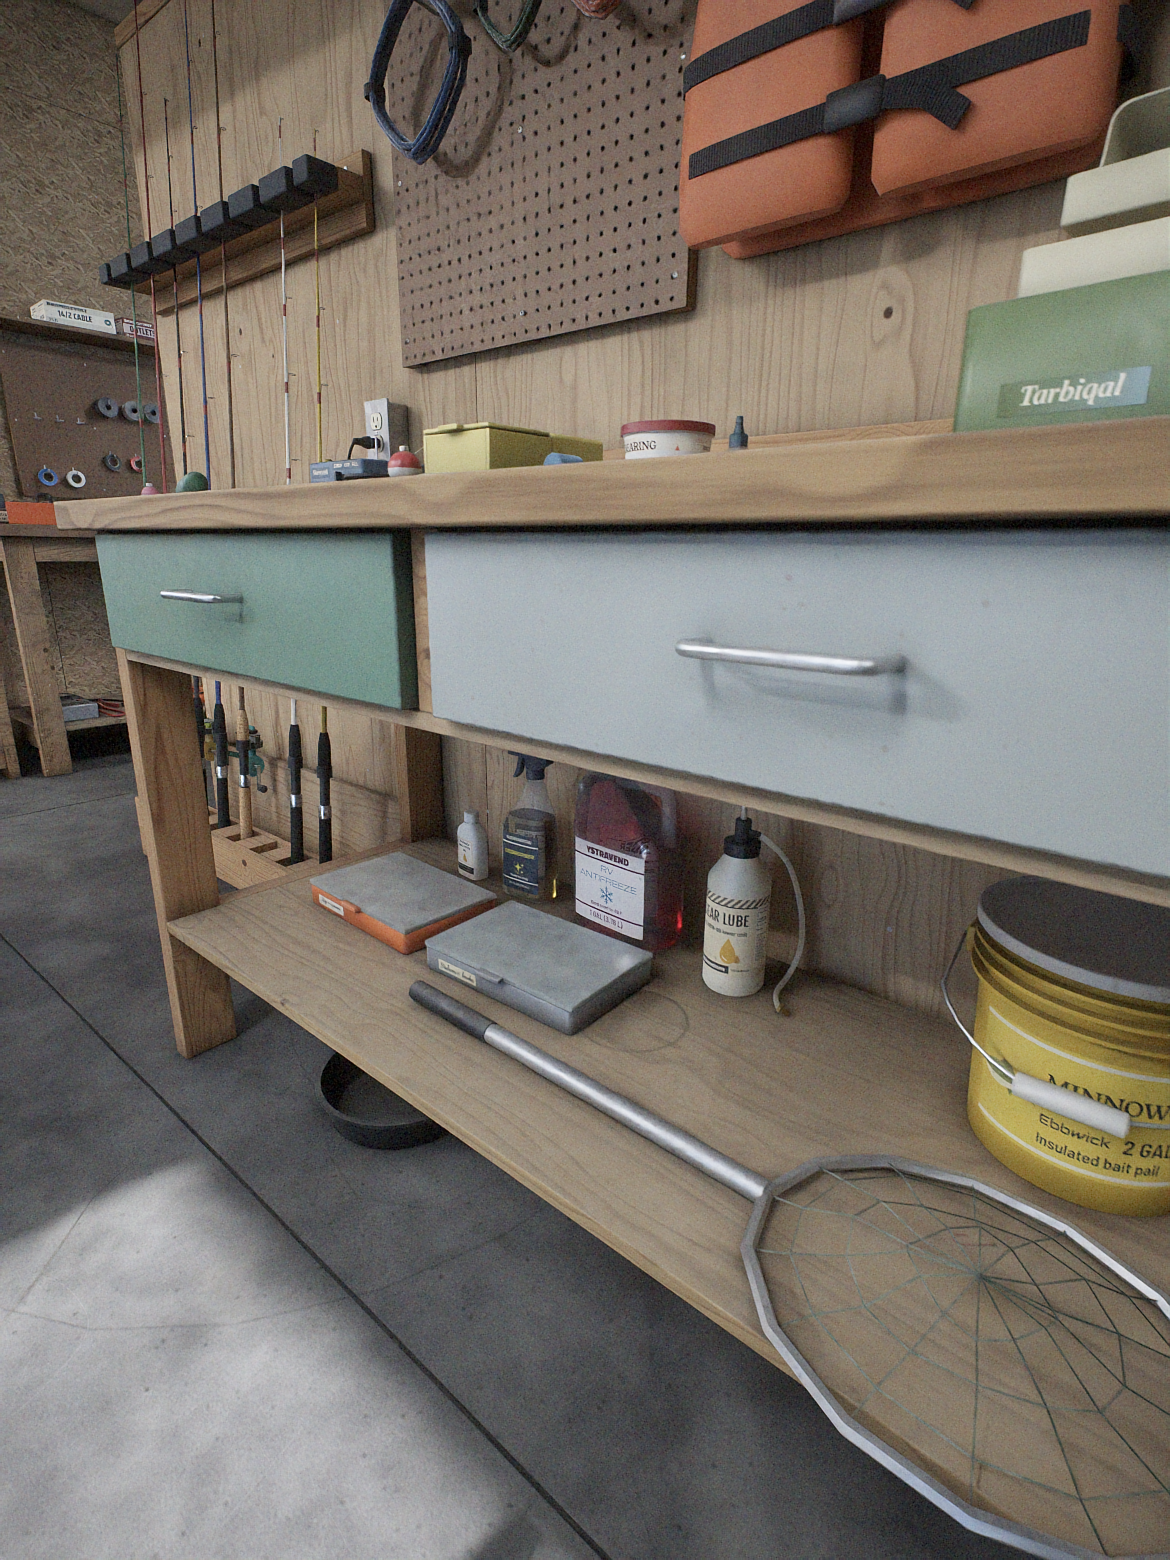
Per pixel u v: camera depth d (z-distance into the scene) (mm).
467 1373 857
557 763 1455
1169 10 741
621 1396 835
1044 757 394
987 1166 800
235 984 1603
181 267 1813
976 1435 558
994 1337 627
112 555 1085
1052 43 711
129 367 3421
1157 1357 614
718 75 905
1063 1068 728
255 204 1483
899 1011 1065
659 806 1321
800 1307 649
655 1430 804
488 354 1360
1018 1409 575
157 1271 973
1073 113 717
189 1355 874
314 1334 897
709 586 496
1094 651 371
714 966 1095
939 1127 852
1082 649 374
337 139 1493
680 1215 736
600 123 1109
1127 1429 564
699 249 1001
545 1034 1006
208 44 1687
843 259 964
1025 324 556
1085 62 704
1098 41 696
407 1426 806
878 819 474
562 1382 849
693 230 971
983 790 415
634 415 1198
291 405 1763
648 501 486
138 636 1085
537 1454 782
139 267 1818
